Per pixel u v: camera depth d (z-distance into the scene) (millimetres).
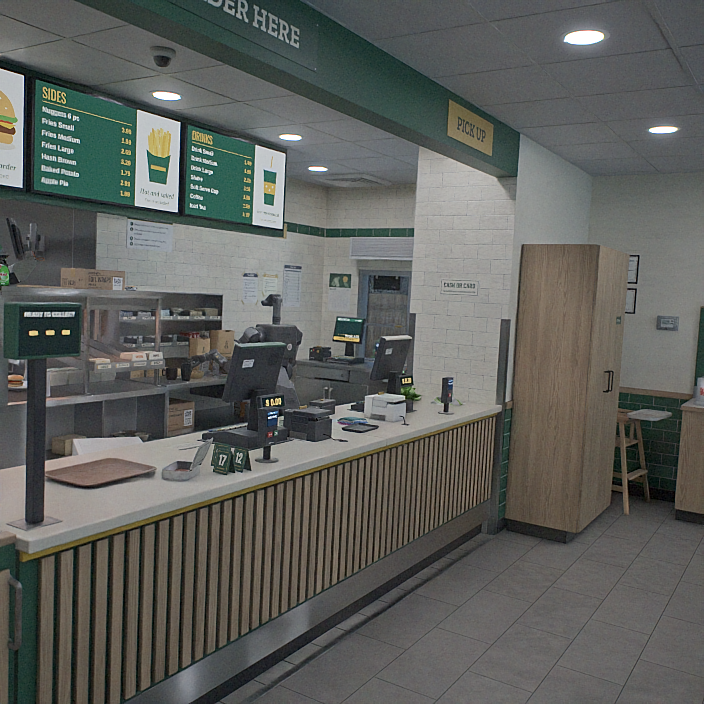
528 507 5157
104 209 4460
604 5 2747
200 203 5063
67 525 2179
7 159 3857
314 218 7822
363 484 3633
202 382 5560
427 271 5330
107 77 4069
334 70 3069
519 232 5065
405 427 4049
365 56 3258
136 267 5856
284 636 3180
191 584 2641
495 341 5075
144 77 4031
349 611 3728
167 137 4765
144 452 3156
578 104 4138
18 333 2057
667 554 4918
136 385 5162
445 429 4381
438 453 4329
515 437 5187
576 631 3701
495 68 3573
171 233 6129
